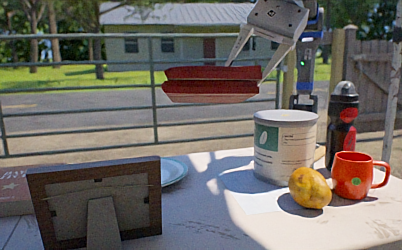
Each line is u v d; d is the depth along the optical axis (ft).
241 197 2.351
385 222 1.959
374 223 1.952
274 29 1.994
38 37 9.064
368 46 11.904
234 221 2.018
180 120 17.477
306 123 2.417
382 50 12.100
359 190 2.216
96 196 1.673
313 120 2.453
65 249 1.754
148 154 11.432
